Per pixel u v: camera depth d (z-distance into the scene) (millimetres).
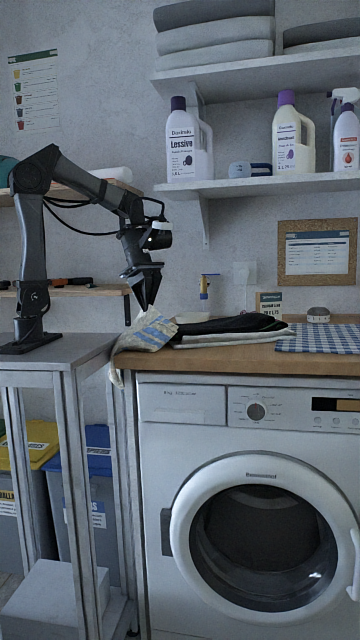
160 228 933
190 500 930
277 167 1190
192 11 1120
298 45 1118
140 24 1385
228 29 1106
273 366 841
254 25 1092
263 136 1364
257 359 849
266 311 1275
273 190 1280
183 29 1133
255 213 1413
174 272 1512
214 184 1184
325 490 865
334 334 1050
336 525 865
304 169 1170
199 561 975
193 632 1050
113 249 1548
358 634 949
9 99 1533
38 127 1527
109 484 1261
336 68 1126
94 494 1253
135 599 1157
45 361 786
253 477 886
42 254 905
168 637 1072
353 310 1398
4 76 1522
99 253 1563
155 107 1423
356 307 1394
